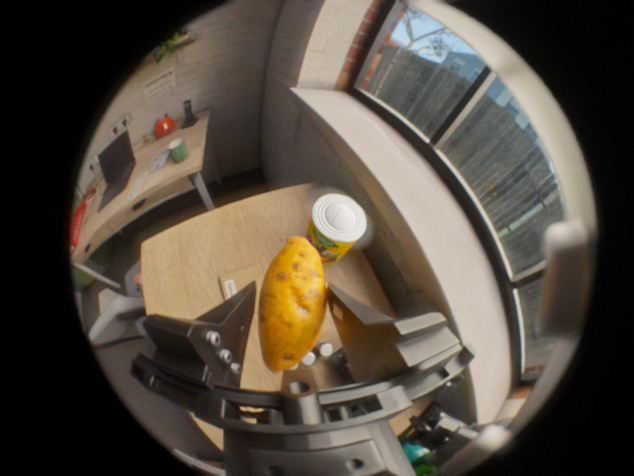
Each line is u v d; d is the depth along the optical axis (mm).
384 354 56
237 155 1166
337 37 231
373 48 273
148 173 365
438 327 55
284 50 349
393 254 324
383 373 54
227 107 721
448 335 52
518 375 146
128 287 354
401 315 352
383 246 344
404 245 252
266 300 104
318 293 112
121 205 264
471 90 157
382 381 52
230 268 249
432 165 360
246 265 260
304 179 595
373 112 427
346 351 90
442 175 346
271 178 1134
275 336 91
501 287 261
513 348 201
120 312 127
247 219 293
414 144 378
